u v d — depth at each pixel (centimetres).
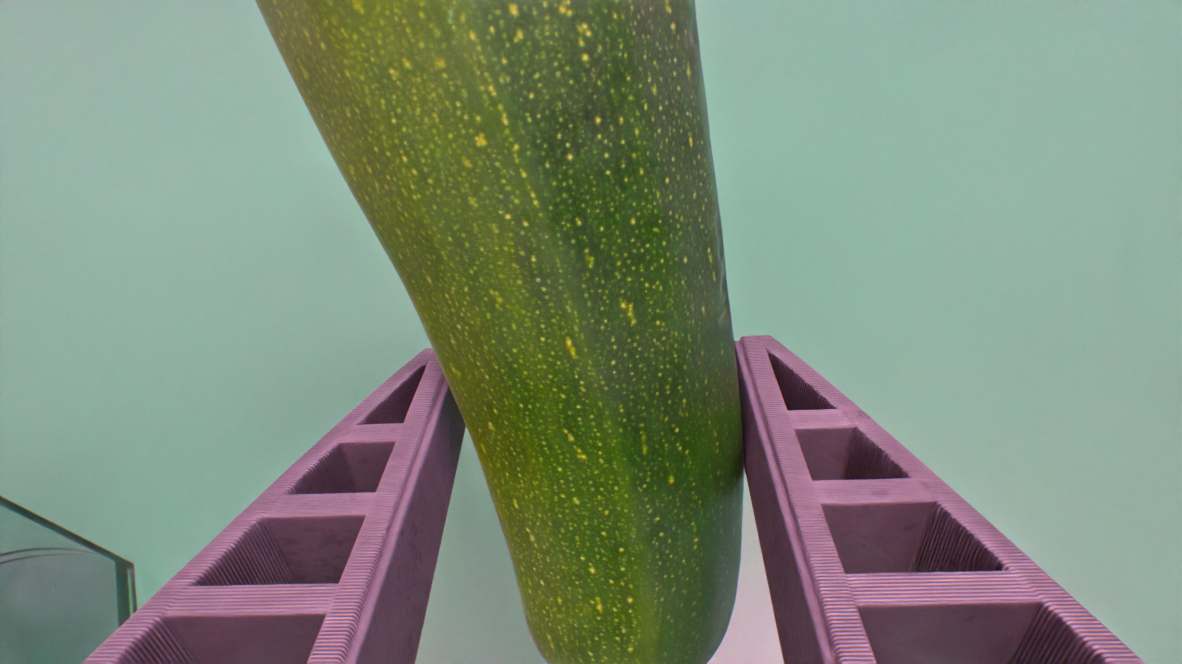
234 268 24.4
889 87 27.4
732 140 26.3
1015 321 21.1
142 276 24.5
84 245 25.6
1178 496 17.9
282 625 6.8
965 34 28.9
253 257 24.7
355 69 6.3
